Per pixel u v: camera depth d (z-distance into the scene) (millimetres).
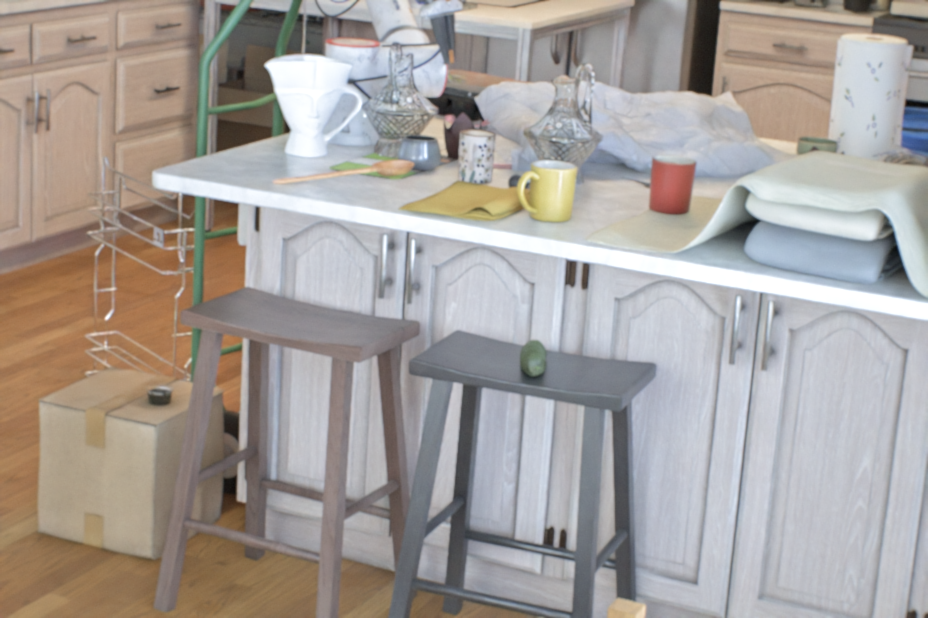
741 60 7621
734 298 3713
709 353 3764
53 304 6143
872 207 3221
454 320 3977
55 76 6373
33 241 6429
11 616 3932
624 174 4086
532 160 4032
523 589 4156
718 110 4351
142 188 6956
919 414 3610
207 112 4516
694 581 3886
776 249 3351
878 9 7598
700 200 3873
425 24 6624
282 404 4207
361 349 3722
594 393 3555
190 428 3930
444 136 4113
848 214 3283
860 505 3698
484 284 3931
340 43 4175
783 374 3708
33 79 6280
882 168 3508
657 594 3918
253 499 4228
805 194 3286
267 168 3899
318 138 4047
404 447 4023
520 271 3890
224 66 8729
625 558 3876
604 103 4290
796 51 7500
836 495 3714
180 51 7045
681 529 3865
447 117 4558
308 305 4020
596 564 3674
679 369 3793
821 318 3659
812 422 3702
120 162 6811
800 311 3664
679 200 3713
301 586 4171
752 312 3707
